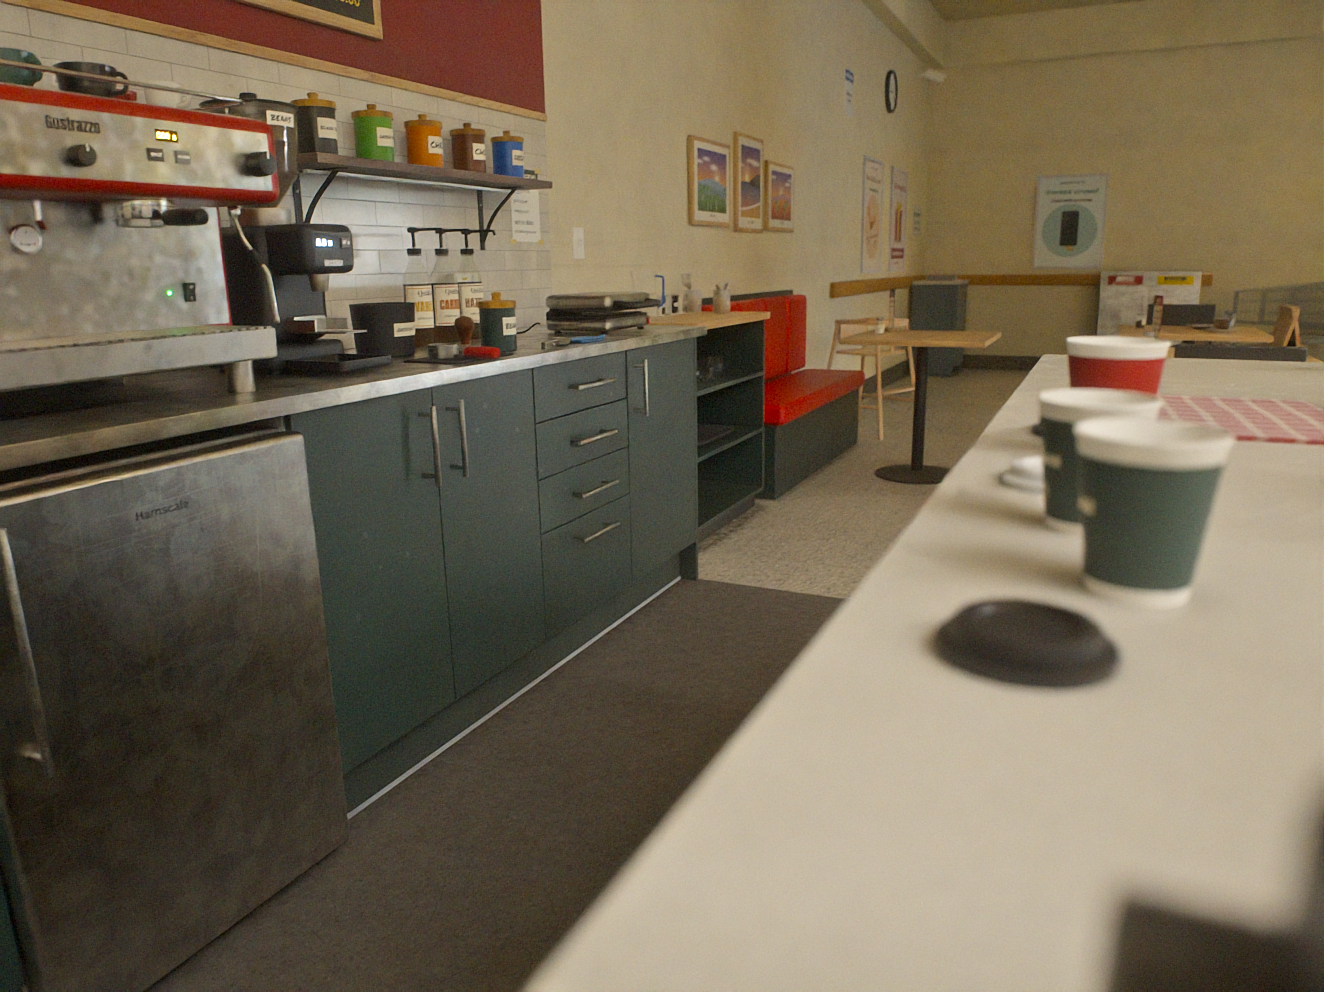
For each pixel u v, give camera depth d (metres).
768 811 0.324
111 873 1.351
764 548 3.758
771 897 0.280
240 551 1.515
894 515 4.209
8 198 1.370
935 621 0.493
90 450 1.271
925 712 0.394
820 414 5.090
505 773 2.119
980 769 0.348
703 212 4.514
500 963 1.533
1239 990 0.110
